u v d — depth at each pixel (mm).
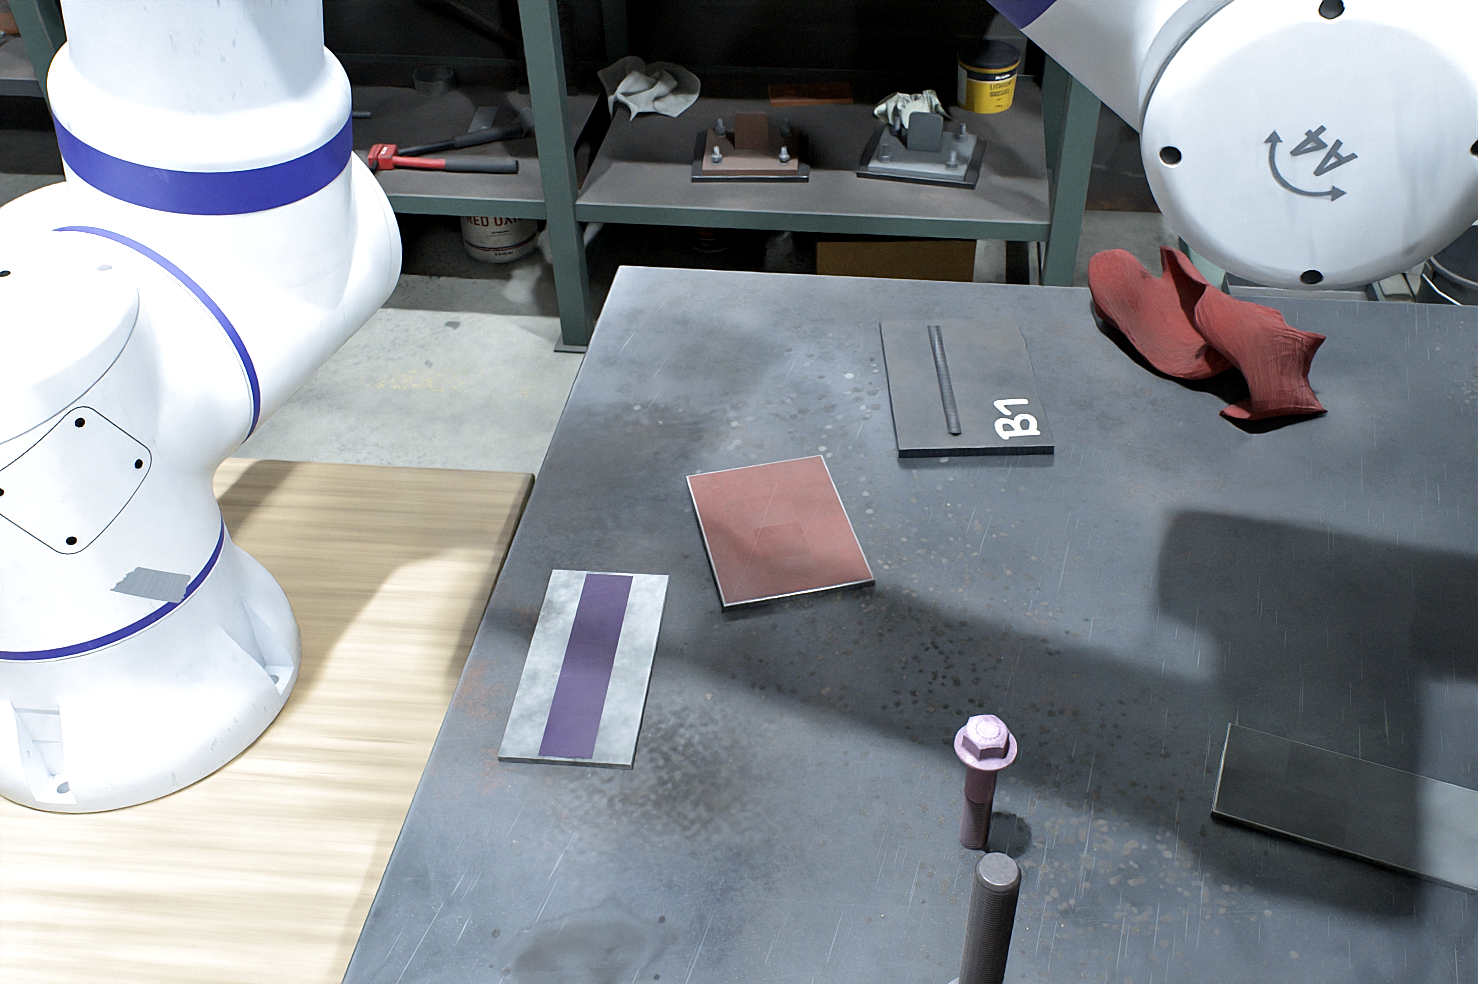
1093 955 616
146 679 768
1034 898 638
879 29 2744
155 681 772
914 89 2720
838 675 747
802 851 661
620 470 886
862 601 789
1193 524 833
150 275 741
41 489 675
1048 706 726
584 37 2839
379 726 834
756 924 631
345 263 841
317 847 768
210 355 753
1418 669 740
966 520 840
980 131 2572
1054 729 714
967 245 2586
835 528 830
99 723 765
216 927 732
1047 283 2361
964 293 1037
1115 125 2809
